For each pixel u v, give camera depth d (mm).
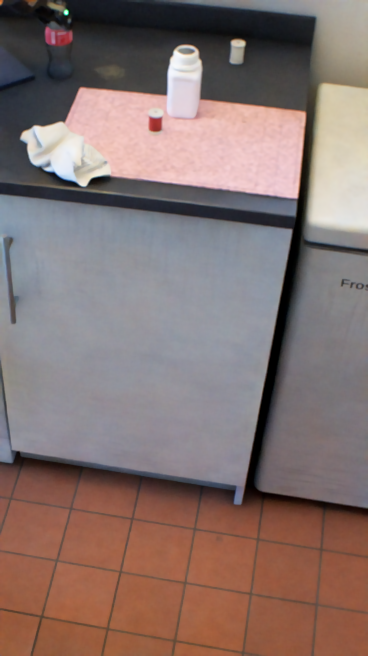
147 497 2304
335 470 2140
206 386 1954
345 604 2109
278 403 2010
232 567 2177
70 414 2120
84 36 1946
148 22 1953
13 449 2270
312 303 1771
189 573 2170
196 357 1893
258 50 1900
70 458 2249
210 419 2032
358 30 1878
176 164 1640
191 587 2147
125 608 2118
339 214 1633
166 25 1950
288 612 2101
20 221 1714
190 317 1812
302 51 1897
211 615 2102
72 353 1962
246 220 1580
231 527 2245
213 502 2291
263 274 1690
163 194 1593
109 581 2162
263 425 2190
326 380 1923
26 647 2063
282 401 2000
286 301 1943
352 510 2267
